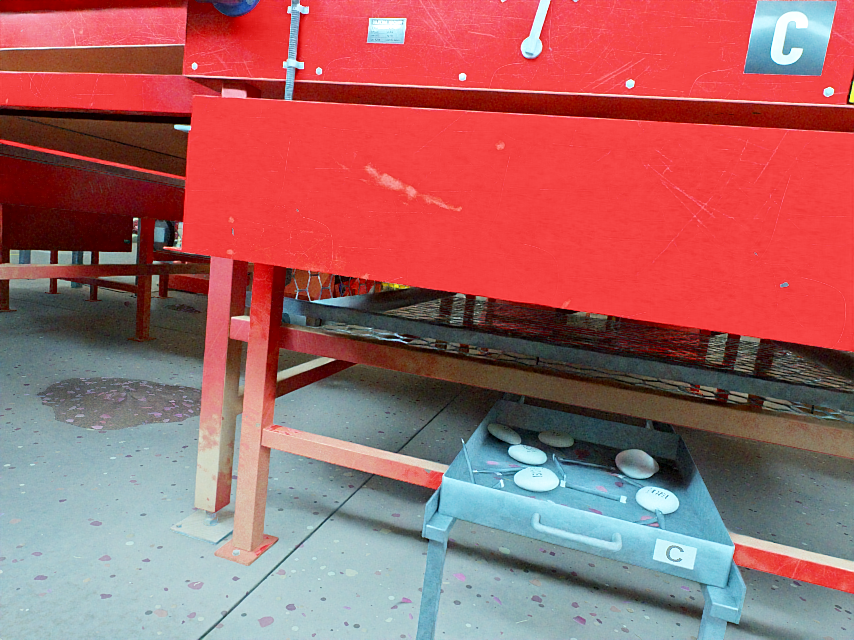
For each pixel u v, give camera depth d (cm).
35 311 356.6
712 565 73.8
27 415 189.9
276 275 118.3
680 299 71.6
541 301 76.7
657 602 128.1
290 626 105.9
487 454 110.8
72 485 147.6
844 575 92.7
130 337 318.9
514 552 141.8
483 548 141.9
